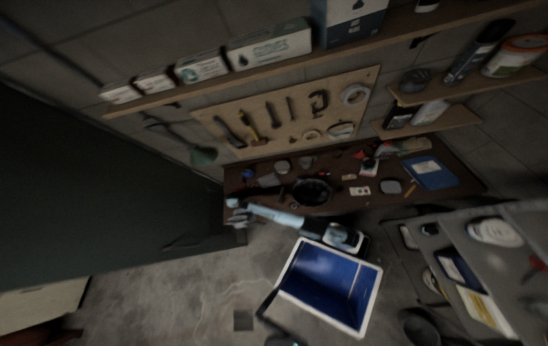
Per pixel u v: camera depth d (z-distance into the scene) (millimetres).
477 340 882
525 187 833
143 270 2085
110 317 1889
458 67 650
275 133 1071
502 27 512
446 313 1336
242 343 1521
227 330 1593
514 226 549
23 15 457
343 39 460
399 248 1542
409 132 964
